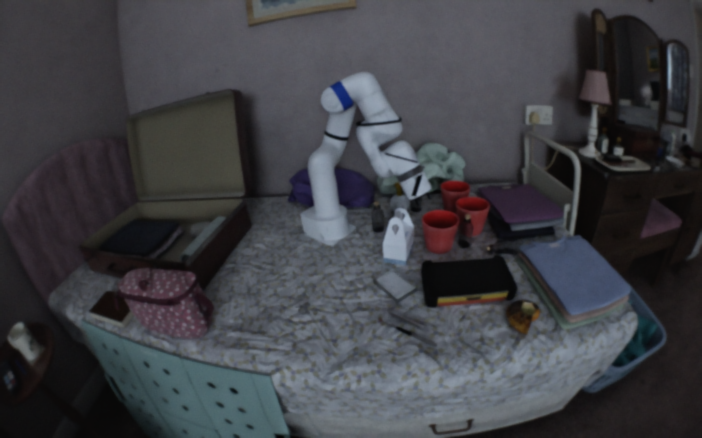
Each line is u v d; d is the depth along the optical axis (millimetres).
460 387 439
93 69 948
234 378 489
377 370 472
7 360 279
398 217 756
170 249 915
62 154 776
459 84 1078
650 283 935
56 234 720
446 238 741
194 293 537
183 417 551
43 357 381
